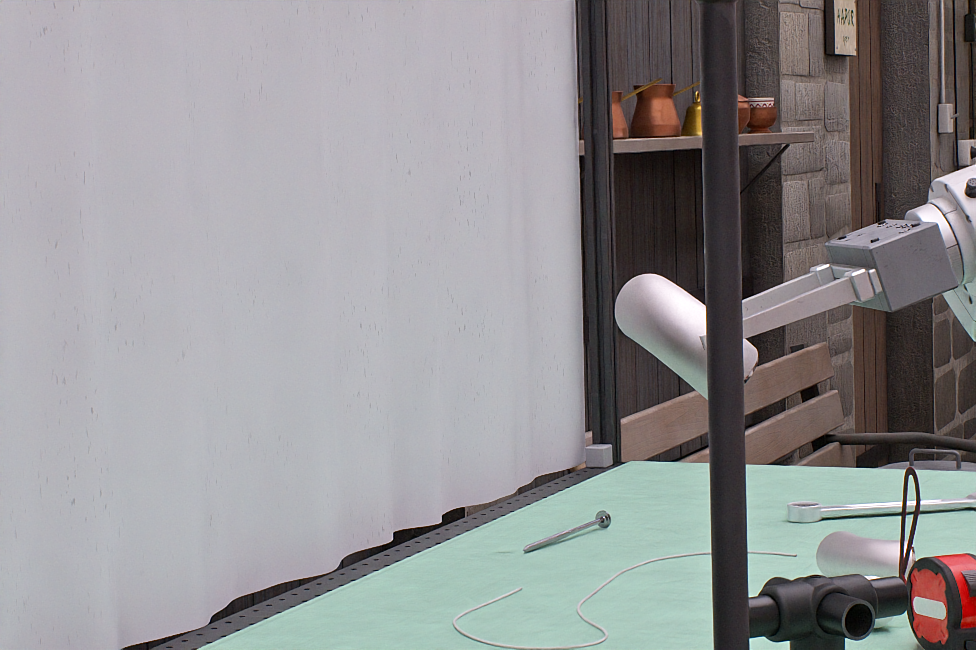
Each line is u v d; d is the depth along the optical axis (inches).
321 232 87.15
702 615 77.68
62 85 71.17
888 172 240.74
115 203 74.90
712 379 42.71
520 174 107.28
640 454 139.23
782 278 185.55
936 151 241.20
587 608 79.41
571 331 112.76
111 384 74.85
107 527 73.03
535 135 109.84
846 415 205.12
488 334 102.96
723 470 42.75
